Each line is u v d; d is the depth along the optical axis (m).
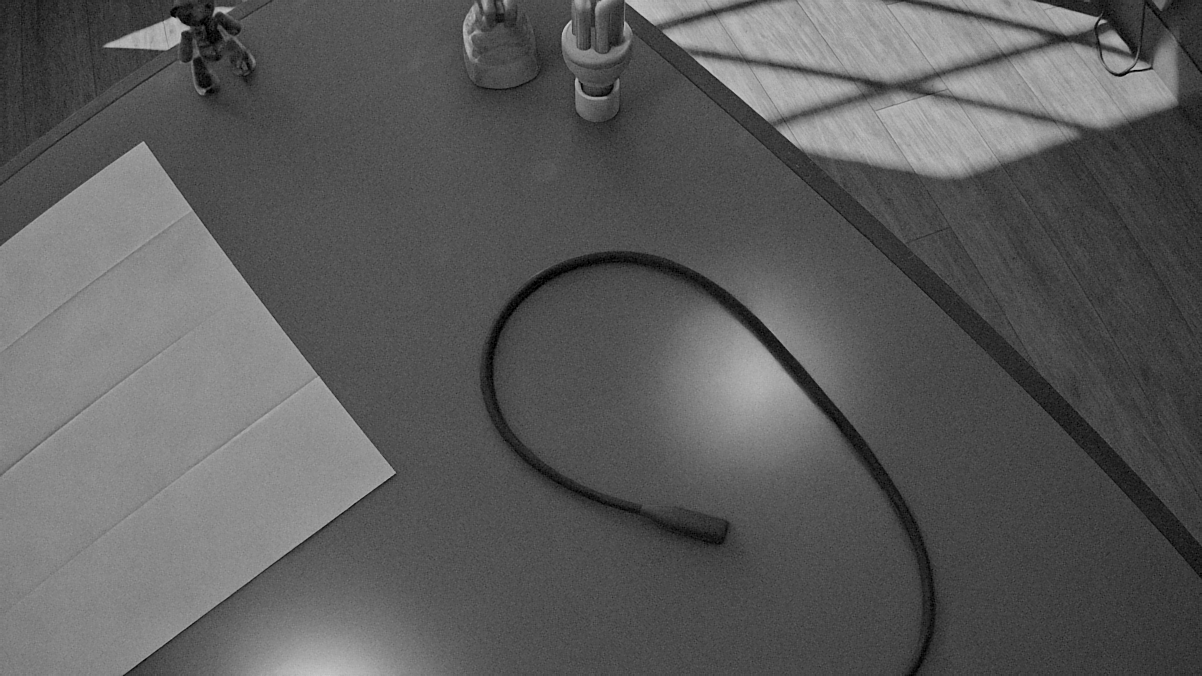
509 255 0.655
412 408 0.613
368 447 0.601
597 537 0.582
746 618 0.564
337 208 0.669
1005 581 0.572
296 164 0.683
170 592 0.563
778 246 0.660
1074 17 1.879
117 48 1.825
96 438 0.601
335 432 0.605
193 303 0.639
